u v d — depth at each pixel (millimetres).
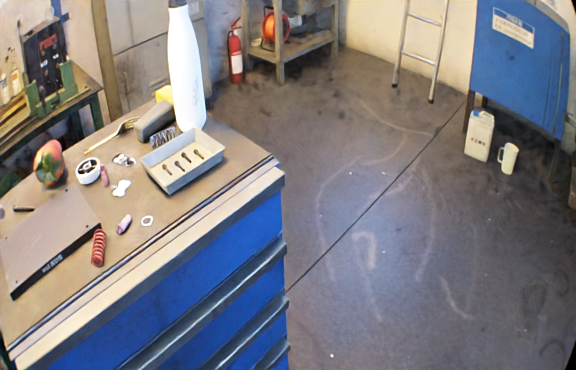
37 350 442
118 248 596
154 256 595
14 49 2000
